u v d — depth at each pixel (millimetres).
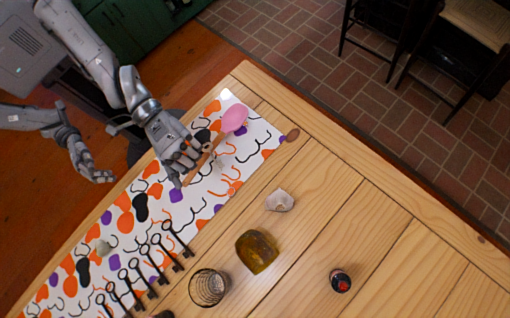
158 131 465
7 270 1337
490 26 958
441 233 602
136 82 454
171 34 1888
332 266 593
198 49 1812
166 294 586
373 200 638
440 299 552
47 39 609
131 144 1408
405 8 1422
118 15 1402
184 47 1829
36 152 1618
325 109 1583
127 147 1579
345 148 687
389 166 664
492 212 1327
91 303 578
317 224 627
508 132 1477
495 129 1488
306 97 1621
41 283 600
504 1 1050
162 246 614
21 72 598
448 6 1010
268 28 1838
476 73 1484
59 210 1460
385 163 668
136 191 674
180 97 1679
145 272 602
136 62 1738
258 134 710
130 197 669
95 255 620
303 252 619
